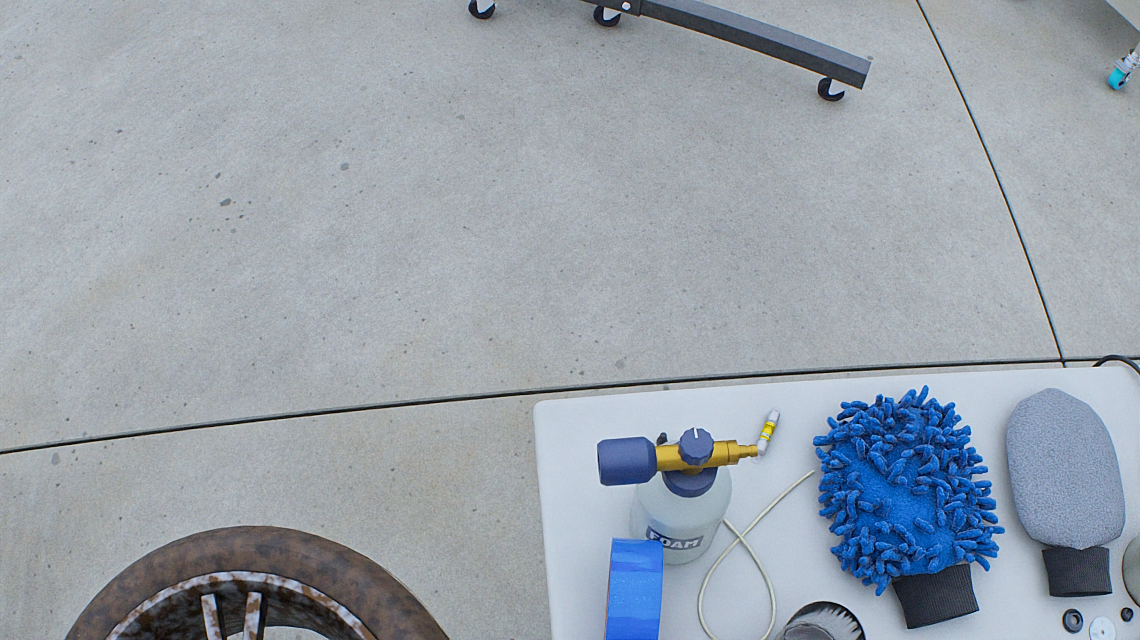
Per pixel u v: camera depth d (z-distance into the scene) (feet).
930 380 3.669
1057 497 3.362
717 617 3.344
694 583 3.386
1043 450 3.431
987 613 3.346
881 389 3.651
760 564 3.397
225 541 4.031
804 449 3.561
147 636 3.999
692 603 3.361
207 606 3.974
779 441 3.571
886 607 3.356
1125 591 3.371
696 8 6.986
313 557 4.010
